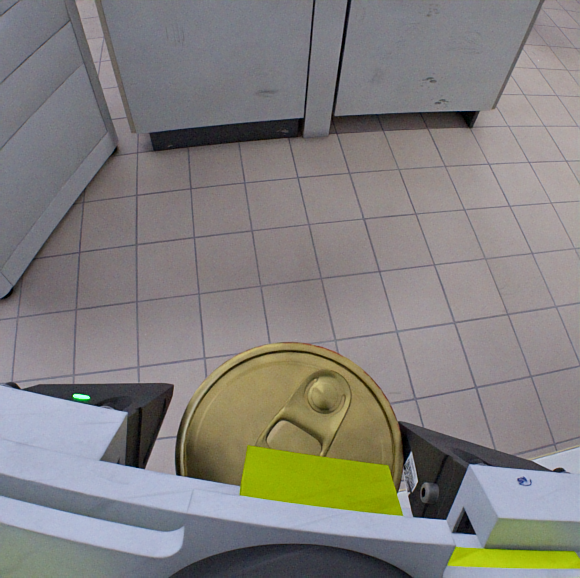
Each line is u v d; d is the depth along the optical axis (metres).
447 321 1.410
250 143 1.716
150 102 1.475
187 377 1.288
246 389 0.172
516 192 1.678
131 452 0.123
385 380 1.313
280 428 0.168
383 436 0.167
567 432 1.260
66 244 1.472
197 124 1.596
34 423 0.097
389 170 1.689
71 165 1.438
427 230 1.568
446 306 1.434
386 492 0.083
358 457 0.165
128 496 0.083
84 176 1.521
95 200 1.562
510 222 1.607
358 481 0.084
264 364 0.175
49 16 1.096
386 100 1.635
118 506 0.081
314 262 1.484
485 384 1.320
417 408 1.280
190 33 1.285
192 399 0.169
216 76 1.436
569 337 1.406
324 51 1.417
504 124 1.860
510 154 1.775
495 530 0.098
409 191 1.645
